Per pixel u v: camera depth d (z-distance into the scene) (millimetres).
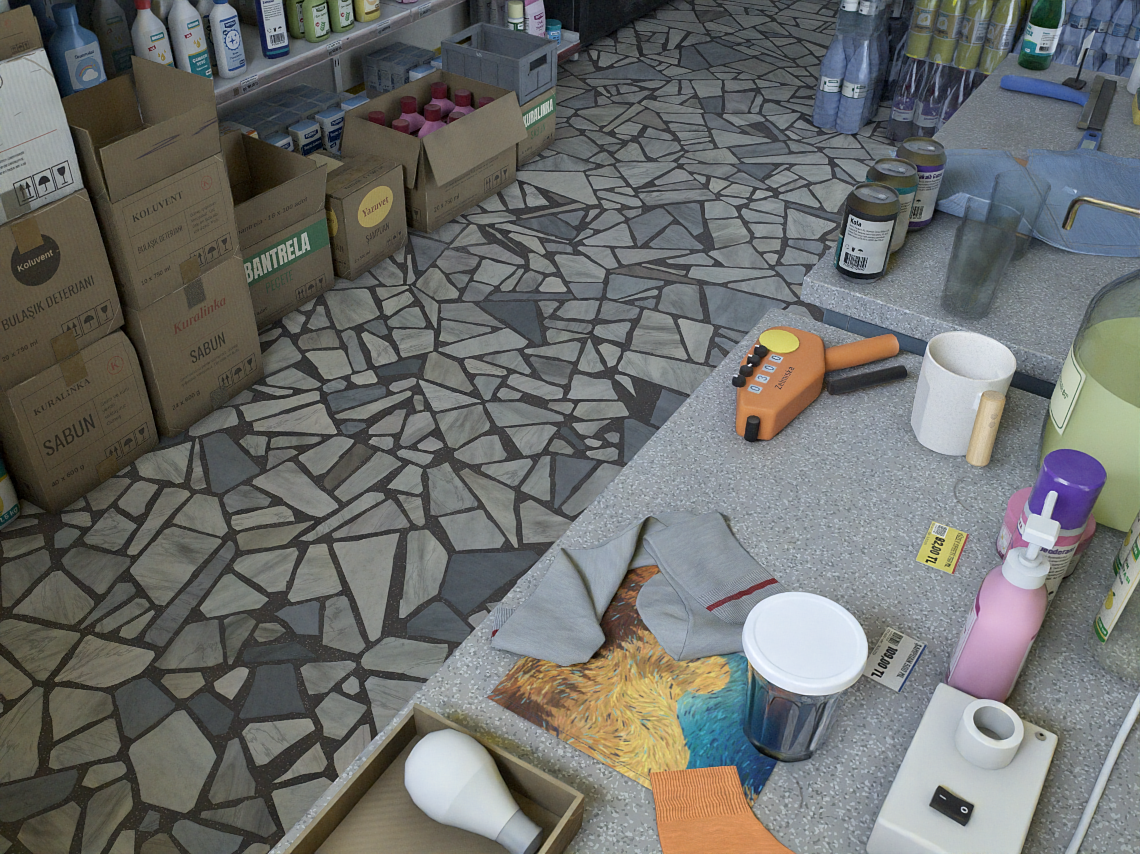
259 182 2858
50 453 2132
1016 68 1981
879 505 1038
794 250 3128
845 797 792
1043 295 1365
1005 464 1090
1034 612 790
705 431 1119
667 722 836
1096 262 1434
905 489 1057
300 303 2818
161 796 1716
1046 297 1361
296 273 2762
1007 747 746
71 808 1696
